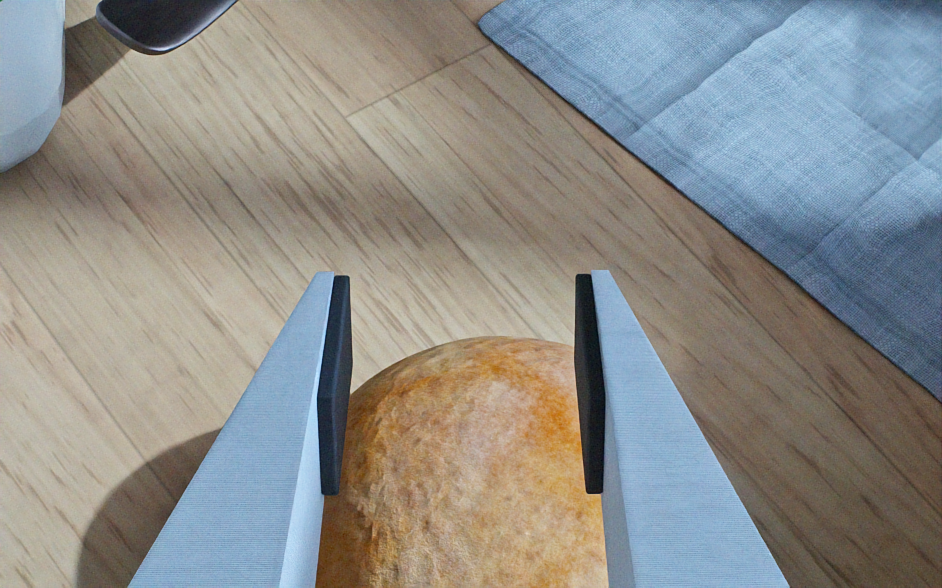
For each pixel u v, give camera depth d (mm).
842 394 425
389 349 419
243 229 433
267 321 420
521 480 340
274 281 426
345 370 246
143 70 455
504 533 335
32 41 403
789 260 442
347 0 473
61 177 436
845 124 466
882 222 451
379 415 353
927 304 439
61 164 438
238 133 448
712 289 437
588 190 449
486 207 443
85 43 458
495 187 446
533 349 366
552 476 342
